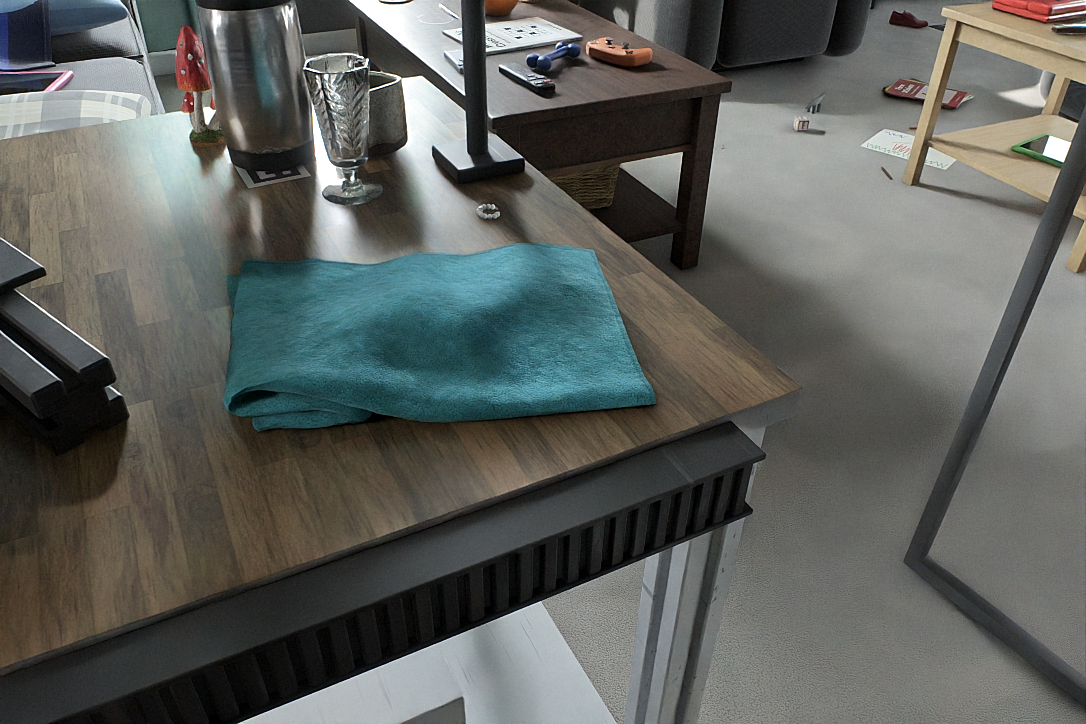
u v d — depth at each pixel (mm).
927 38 3787
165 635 331
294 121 668
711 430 436
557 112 1637
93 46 1969
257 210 627
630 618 1226
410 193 654
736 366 476
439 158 693
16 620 331
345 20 3420
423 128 765
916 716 1103
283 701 353
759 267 2062
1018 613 1238
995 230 2246
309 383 416
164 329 499
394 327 459
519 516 386
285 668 344
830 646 1190
